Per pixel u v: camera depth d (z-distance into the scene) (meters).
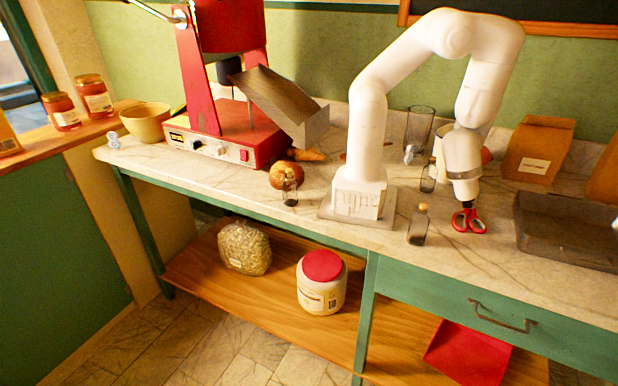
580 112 0.883
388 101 1.111
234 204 0.884
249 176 0.947
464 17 0.557
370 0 0.976
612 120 0.860
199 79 0.872
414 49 0.698
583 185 0.900
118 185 1.259
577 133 0.911
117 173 1.155
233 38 0.840
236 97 1.390
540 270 0.645
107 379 1.265
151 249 1.373
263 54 1.065
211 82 1.412
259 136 0.951
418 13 0.925
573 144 0.915
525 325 0.645
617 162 0.775
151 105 1.172
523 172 0.898
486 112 0.638
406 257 0.700
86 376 1.275
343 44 1.081
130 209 1.256
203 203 1.953
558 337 0.640
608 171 0.794
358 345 1.017
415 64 0.724
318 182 0.918
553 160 0.857
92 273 1.260
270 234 1.689
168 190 1.487
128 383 1.252
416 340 1.201
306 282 1.208
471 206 0.756
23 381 1.134
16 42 1.649
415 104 1.075
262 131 0.981
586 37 0.784
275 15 1.137
